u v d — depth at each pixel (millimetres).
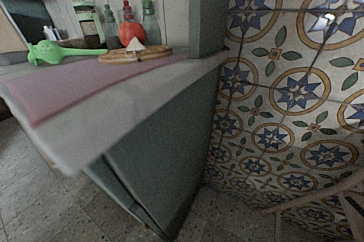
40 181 953
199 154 504
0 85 179
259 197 714
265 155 529
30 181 950
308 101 340
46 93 129
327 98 311
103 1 457
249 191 729
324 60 274
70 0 537
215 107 527
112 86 133
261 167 578
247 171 642
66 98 113
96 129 85
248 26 316
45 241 646
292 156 464
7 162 1107
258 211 768
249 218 741
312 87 317
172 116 216
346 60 253
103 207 812
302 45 281
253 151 551
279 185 582
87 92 122
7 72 284
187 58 244
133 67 197
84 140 79
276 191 615
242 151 584
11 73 265
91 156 87
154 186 235
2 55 400
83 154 81
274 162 524
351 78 264
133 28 270
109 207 813
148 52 225
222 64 413
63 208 796
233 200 837
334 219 520
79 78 170
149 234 695
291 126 406
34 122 82
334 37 244
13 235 659
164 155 234
